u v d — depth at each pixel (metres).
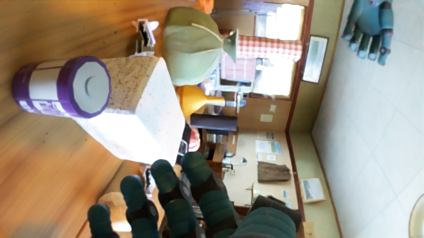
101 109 0.097
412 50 1.169
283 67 3.228
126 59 0.144
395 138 1.408
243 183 2.919
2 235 0.070
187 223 0.086
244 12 2.790
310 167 3.114
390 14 0.226
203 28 0.279
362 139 1.987
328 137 2.995
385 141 1.555
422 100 1.087
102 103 0.097
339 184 2.407
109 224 0.080
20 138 0.090
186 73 0.301
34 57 0.094
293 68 3.192
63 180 0.127
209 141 3.257
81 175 0.148
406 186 1.176
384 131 1.583
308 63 3.032
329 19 2.563
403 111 1.318
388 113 1.535
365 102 1.968
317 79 3.109
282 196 2.675
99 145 0.172
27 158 0.095
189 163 0.094
